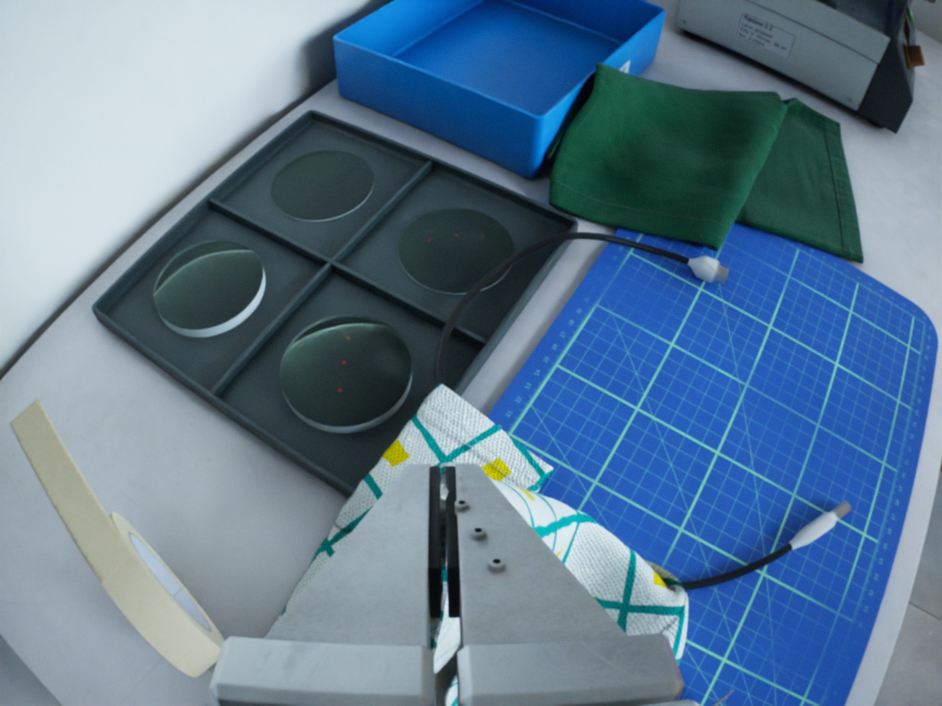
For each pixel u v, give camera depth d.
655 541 0.321
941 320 0.416
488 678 0.082
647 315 0.398
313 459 0.336
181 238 0.414
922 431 0.361
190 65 0.396
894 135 0.541
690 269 0.420
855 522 0.328
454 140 0.471
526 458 0.334
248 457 0.338
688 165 0.454
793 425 0.360
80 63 0.317
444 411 0.334
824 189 0.475
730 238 0.438
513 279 0.405
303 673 0.081
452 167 0.446
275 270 0.401
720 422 0.360
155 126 0.398
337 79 0.494
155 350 0.366
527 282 0.405
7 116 0.289
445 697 0.240
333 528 0.314
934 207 0.487
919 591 1.081
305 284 0.396
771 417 0.363
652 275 0.415
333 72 0.537
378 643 0.090
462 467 0.138
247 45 0.433
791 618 0.299
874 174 0.501
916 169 0.515
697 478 0.341
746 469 0.344
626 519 0.327
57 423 0.340
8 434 0.333
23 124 0.302
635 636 0.089
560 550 0.264
